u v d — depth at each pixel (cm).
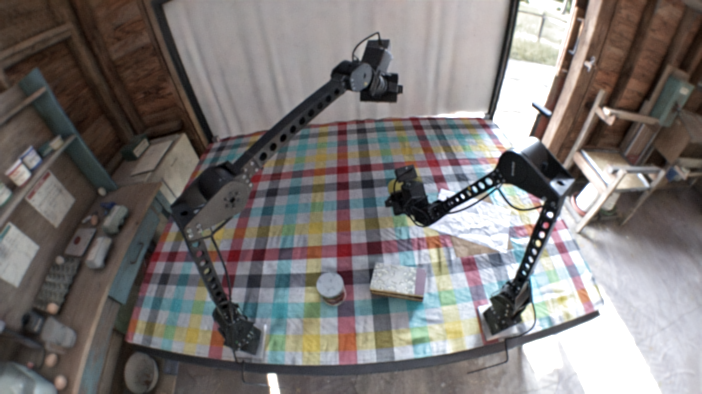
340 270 86.9
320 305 78.7
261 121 147.7
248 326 60.4
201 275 44.7
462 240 91.4
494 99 136.6
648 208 174.7
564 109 143.4
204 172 41.4
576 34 110.1
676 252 135.5
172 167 131.7
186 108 136.0
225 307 56.7
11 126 49.5
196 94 126.6
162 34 91.4
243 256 92.2
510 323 58.7
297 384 118.3
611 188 127.7
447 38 113.8
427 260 87.3
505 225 94.1
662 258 135.9
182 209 38.3
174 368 102.0
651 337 99.1
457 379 114.7
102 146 118.8
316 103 49.4
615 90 129.4
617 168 123.0
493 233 92.1
